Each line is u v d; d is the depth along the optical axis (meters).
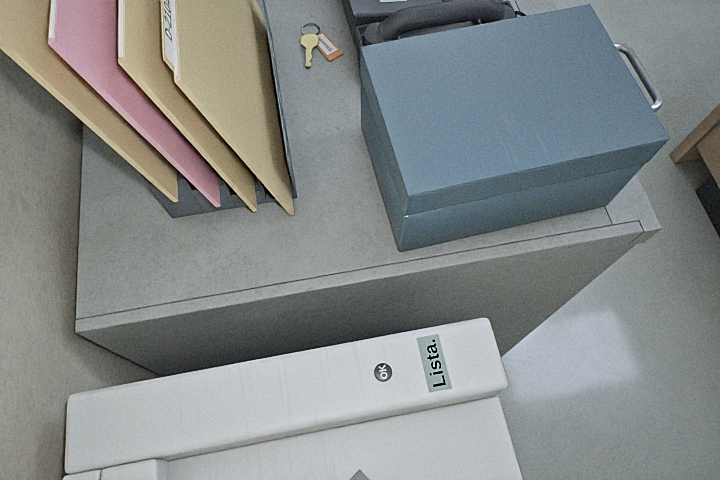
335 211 0.570
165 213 0.570
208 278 0.538
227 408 0.436
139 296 0.530
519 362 1.500
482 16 0.613
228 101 0.443
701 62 1.962
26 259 0.490
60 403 0.506
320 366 0.450
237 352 0.699
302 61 0.659
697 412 1.440
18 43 0.317
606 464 1.386
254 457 0.462
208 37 0.436
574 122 0.464
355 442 0.467
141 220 0.566
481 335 0.461
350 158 0.598
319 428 0.456
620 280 1.602
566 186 0.496
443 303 0.669
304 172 0.591
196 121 0.429
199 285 0.535
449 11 0.600
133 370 0.696
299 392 0.441
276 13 0.694
